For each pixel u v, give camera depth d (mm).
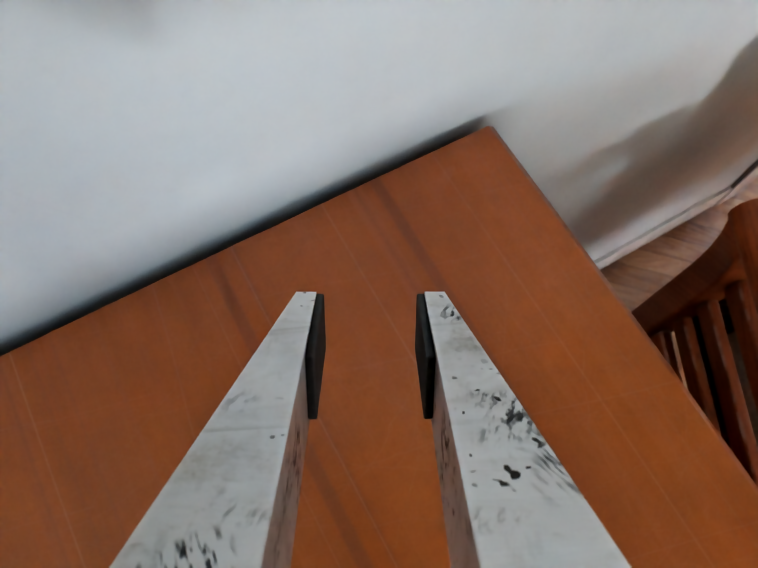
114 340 333
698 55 504
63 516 299
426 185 375
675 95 560
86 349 331
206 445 102
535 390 329
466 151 385
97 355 330
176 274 349
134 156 266
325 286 349
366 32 274
